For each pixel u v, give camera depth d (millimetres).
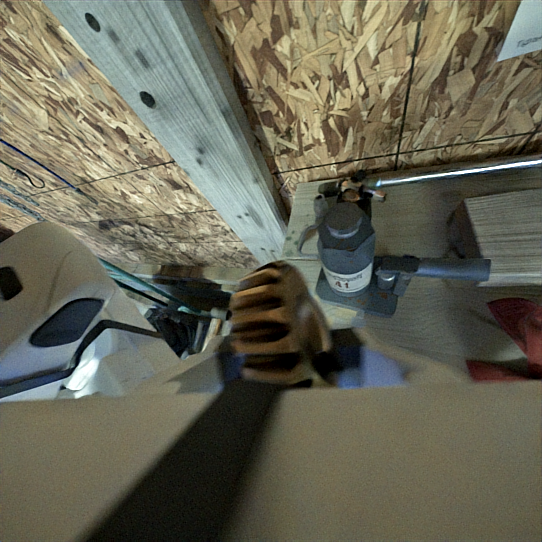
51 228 125
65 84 460
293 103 399
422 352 301
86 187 808
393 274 282
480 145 395
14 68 452
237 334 76
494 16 263
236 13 309
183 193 714
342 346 74
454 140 397
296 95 386
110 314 203
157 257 1372
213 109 381
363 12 283
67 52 402
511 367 263
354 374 75
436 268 245
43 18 363
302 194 520
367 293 342
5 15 371
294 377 62
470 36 282
